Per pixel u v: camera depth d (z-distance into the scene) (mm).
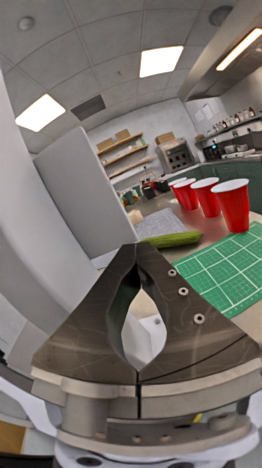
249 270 192
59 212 110
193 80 883
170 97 2125
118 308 63
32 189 82
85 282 104
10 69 318
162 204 812
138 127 2501
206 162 2126
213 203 384
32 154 2018
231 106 1217
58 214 105
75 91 1108
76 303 82
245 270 197
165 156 2316
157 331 181
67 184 101
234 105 1155
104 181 101
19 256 59
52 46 323
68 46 394
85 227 116
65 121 1703
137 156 2771
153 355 148
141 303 253
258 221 282
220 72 698
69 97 1173
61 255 90
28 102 853
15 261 59
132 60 843
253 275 179
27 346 226
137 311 239
